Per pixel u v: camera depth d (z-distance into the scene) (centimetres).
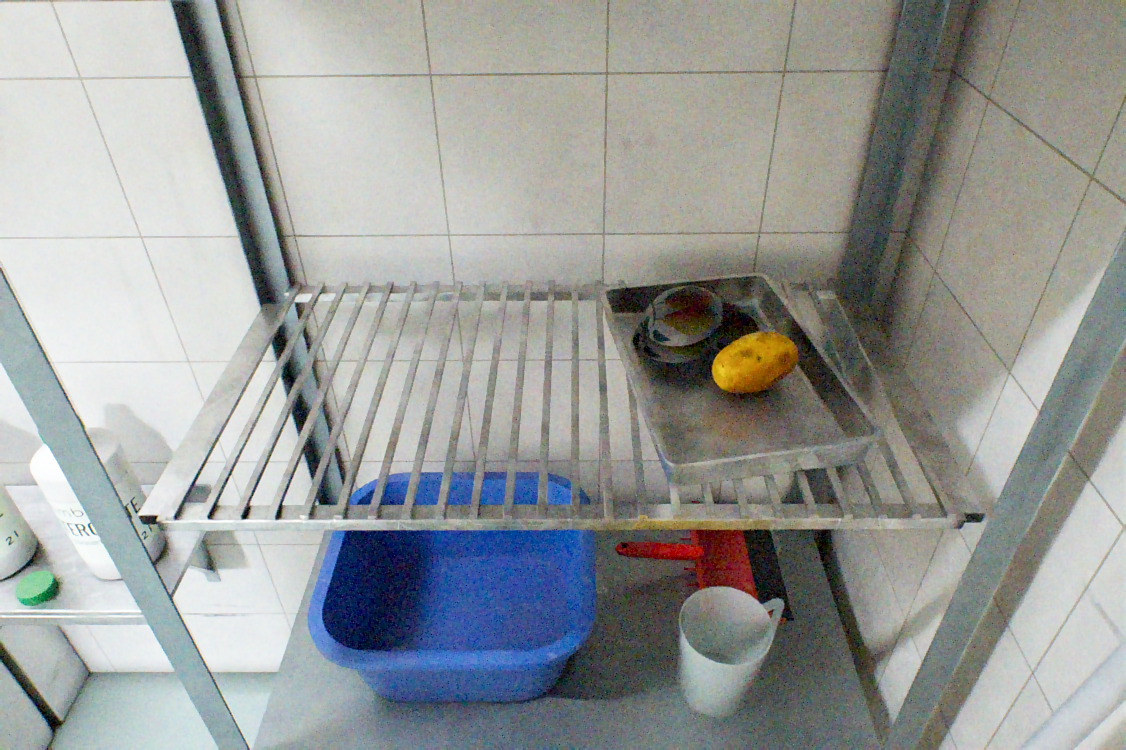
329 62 87.5
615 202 97.5
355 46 86.4
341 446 123.1
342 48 86.5
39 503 131.0
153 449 123.8
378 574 116.6
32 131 92.5
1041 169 70.7
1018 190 74.4
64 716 154.2
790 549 122.6
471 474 115.4
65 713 154.5
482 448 75.5
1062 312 67.7
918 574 96.6
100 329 109.8
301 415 116.8
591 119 91.2
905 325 100.1
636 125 91.6
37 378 57.0
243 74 88.3
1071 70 66.3
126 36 85.9
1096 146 63.2
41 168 95.3
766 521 68.8
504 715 101.3
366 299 100.6
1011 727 76.0
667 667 106.5
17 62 87.7
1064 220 67.4
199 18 83.5
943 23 80.4
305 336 110.3
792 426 77.1
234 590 145.6
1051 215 69.2
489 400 81.4
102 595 115.9
